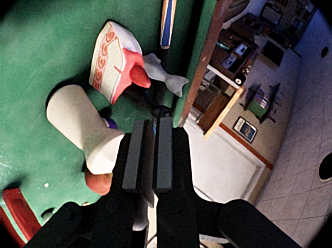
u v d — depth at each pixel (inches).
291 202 50.25
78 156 14.91
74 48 7.70
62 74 8.13
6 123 6.17
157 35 13.05
